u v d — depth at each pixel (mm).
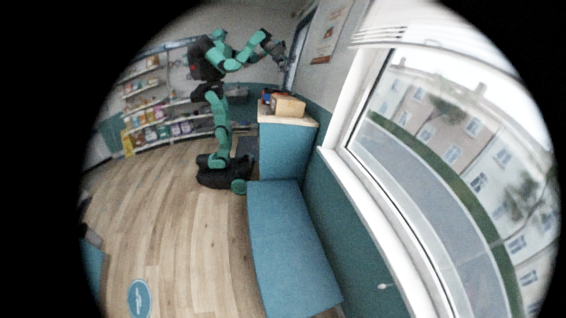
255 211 731
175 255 691
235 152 1679
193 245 810
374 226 467
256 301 762
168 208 865
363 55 324
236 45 828
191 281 651
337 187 662
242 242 992
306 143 783
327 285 598
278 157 794
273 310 460
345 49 352
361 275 572
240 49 923
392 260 394
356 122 603
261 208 757
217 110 686
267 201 801
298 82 919
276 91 671
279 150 754
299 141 753
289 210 810
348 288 688
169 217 827
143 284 396
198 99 550
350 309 689
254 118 2163
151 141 1071
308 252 680
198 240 852
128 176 713
